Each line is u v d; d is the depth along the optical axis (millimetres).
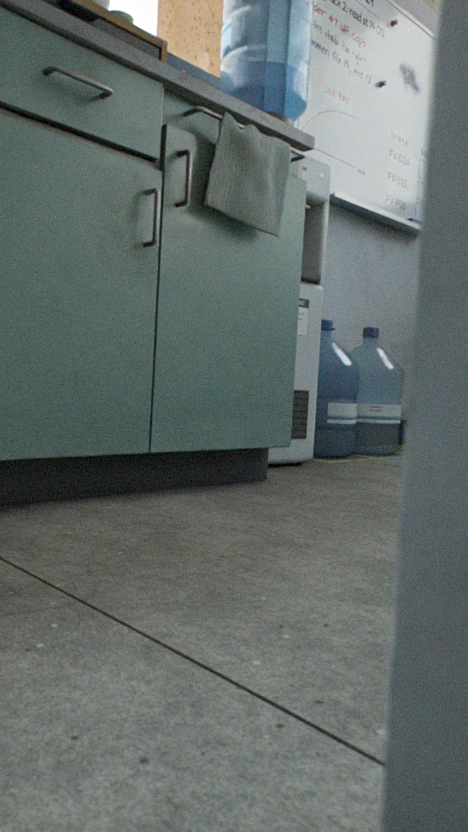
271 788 396
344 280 2641
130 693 503
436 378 166
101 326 1198
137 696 499
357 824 369
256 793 391
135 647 587
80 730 448
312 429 1979
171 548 934
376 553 973
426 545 167
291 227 1546
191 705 489
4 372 1074
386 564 915
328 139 2481
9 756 415
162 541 971
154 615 668
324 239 1959
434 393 166
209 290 1378
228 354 1431
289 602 731
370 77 2637
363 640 634
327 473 1844
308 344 1936
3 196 1053
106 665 548
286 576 829
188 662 562
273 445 1558
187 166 1271
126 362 1242
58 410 1149
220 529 1070
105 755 421
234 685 525
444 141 165
